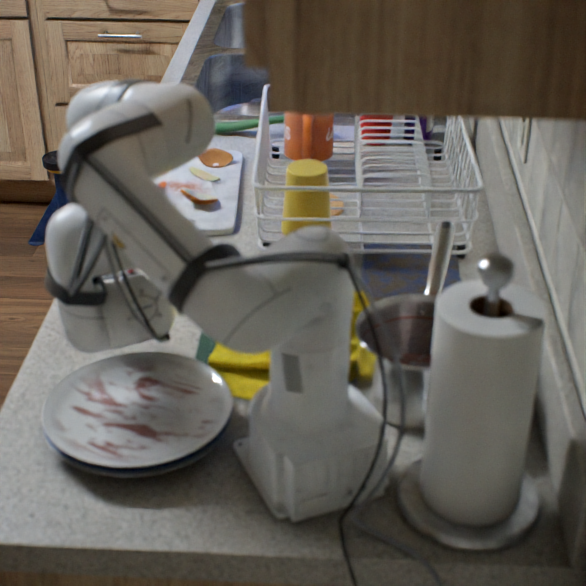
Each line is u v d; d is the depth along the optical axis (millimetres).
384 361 1151
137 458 1103
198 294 908
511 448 991
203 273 891
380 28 742
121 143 933
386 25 741
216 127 1911
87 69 3373
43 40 3351
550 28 736
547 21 733
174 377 1230
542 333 944
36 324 3050
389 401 1172
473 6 731
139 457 1105
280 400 1053
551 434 1112
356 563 1014
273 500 1063
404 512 1058
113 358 1246
